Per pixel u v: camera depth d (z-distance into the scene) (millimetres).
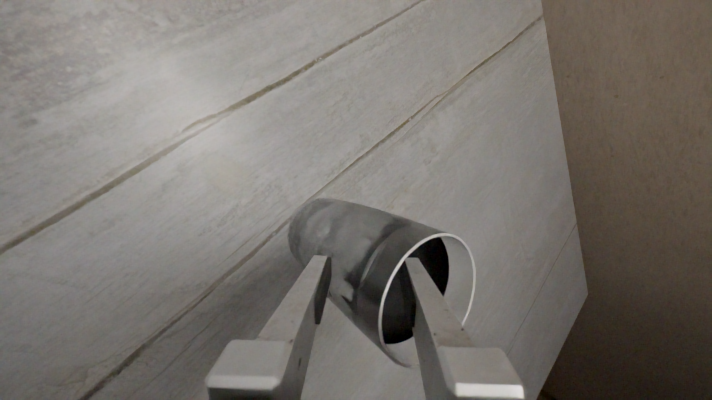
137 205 157
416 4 254
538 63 395
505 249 413
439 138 296
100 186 147
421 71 268
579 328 1042
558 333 600
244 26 176
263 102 189
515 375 53
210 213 179
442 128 296
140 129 153
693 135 457
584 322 995
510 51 351
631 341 882
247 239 195
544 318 540
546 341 564
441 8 272
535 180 439
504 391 51
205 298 184
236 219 189
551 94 431
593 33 465
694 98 428
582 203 689
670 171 512
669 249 606
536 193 447
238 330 200
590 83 514
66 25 133
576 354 1180
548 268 518
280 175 202
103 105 144
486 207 367
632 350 906
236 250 191
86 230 146
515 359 487
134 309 163
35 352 141
